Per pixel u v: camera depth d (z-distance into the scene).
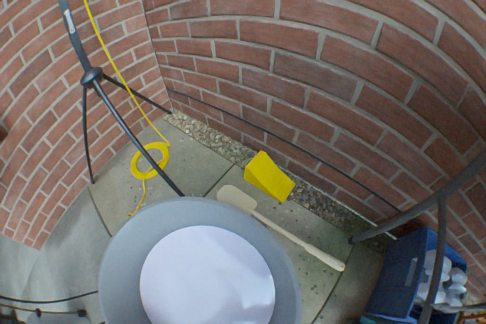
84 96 0.346
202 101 0.709
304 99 0.408
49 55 0.209
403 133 0.272
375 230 0.367
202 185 0.646
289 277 0.157
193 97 0.728
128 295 0.173
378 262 0.443
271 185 0.605
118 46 0.456
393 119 0.273
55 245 0.426
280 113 0.494
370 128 0.331
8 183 0.188
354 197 0.529
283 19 0.272
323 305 0.392
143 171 0.684
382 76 0.231
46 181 0.400
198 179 0.661
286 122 0.510
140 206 0.590
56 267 0.364
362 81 0.272
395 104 0.248
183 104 0.836
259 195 0.621
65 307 0.264
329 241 0.513
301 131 0.496
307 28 0.260
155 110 0.840
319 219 0.561
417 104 0.206
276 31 0.304
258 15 0.292
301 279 0.448
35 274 0.280
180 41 0.491
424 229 0.305
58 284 0.318
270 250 0.194
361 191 0.485
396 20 0.130
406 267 0.301
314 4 0.207
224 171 0.681
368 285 0.401
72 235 0.479
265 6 0.264
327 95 0.357
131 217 0.191
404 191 0.354
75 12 0.190
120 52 0.483
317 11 0.216
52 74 0.264
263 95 0.484
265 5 0.261
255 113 0.564
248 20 0.314
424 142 0.237
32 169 0.315
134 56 0.554
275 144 0.615
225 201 0.552
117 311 0.132
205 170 0.684
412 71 0.175
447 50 0.085
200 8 0.340
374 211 0.496
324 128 0.429
